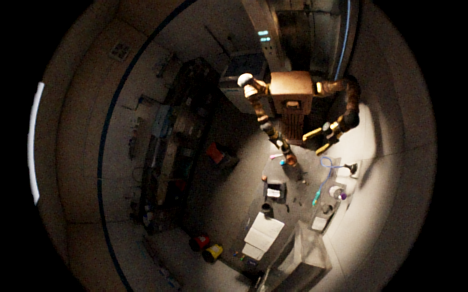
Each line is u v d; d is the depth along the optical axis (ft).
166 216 6.768
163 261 4.110
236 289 3.676
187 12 2.434
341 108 2.540
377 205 0.537
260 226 2.998
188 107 6.341
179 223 8.498
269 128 2.105
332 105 3.682
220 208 6.968
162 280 2.871
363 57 0.869
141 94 5.030
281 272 2.100
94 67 2.094
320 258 0.988
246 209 6.183
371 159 0.902
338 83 1.369
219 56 5.396
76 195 2.308
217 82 7.560
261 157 6.322
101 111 3.402
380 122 0.740
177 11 2.307
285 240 2.588
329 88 1.695
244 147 6.904
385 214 0.364
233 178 6.905
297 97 2.332
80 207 2.426
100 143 3.738
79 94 1.935
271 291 0.969
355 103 0.880
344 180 1.626
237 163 6.947
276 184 2.814
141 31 3.131
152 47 4.308
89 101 2.602
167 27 3.224
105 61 2.479
